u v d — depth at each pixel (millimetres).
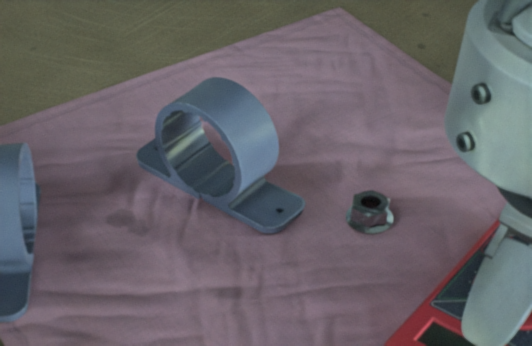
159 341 506
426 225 571
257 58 697
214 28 727
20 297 520
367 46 710
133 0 757
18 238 509
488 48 296
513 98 292
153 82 675
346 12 744
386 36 721
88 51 705
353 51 705
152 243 559
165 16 739
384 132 635
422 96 664
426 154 619
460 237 564
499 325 398
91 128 638
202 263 548
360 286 536
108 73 685
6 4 753
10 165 511
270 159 568
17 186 506
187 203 584
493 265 399
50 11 745
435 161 614
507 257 396
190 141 596
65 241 560
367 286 536
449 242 561
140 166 606
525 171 303
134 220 573
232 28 727
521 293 394
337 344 506
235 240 561
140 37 718
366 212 561
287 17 739
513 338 477
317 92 668
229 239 562
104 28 727
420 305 492
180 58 698
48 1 756
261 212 569
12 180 507
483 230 568
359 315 520
